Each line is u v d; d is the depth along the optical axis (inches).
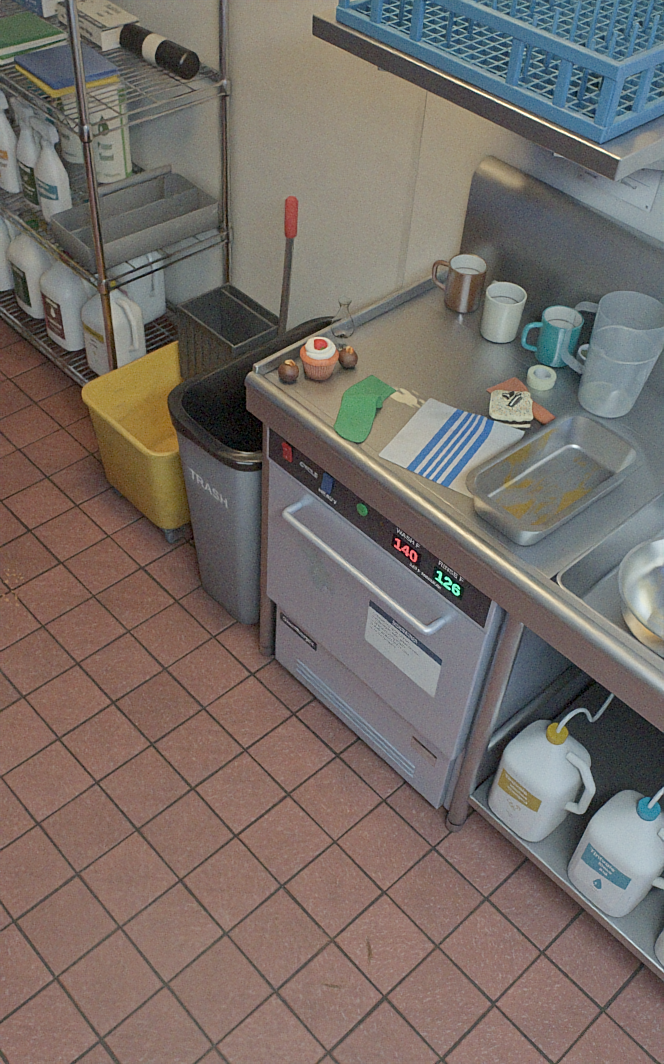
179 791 94.55
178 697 101.52
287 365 78.05
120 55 115.98
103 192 106.72
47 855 89.71
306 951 85.22
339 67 91.85
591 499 68.03
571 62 51.45
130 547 114.67
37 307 128.04
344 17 61.07
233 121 106.63
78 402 131.04
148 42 102.36
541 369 80.45
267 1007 82.00
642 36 61.31
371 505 74.24
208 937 85.61
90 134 95.36
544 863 83.96
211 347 107.14
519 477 72.78
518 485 72.28
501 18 53.18
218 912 87.07
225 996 82.42
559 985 84.36
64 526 116.31
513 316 81.74
